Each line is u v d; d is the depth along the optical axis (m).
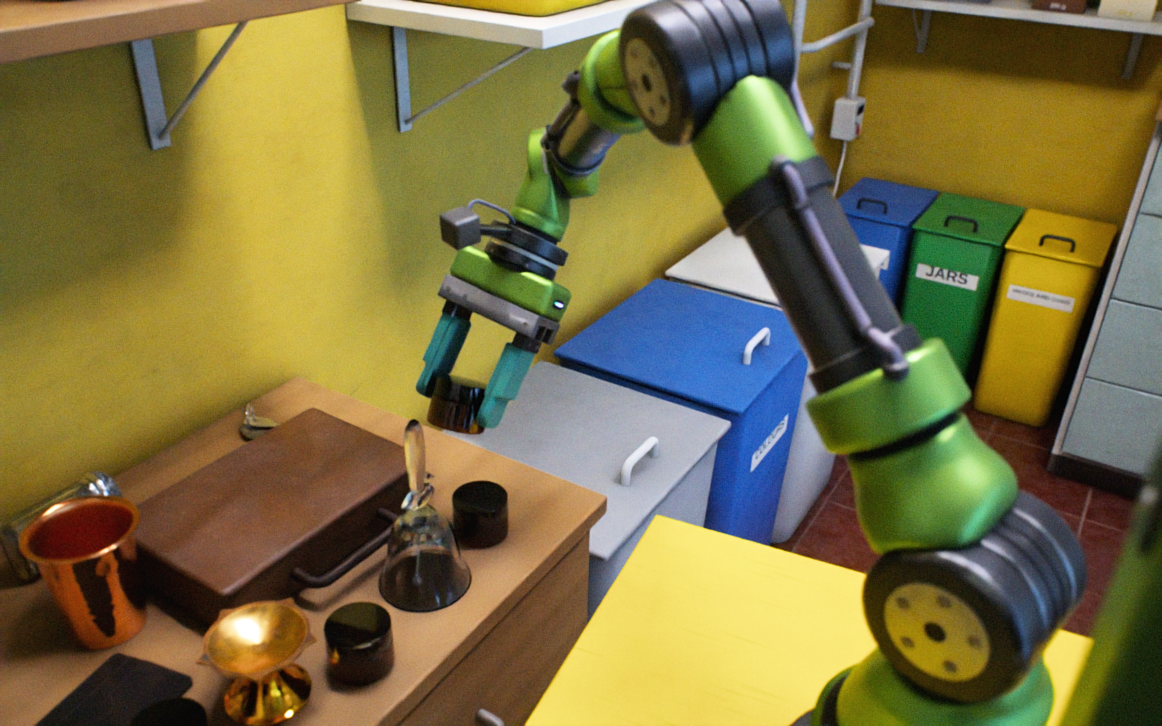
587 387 1.506
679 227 1.993
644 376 1.540
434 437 1.035
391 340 1.293
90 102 0.844
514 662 0.891
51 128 0.821
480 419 0.806
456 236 0.735
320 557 0.830
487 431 1.391
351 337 1.223
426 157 1.249
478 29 0.981
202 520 0.825
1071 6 2.214
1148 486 0.226
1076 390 2.181
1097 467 2.280
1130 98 2.391
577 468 1.317
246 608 0.724
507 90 1.357
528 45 0.958
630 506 1.247
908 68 2.634
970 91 2.576
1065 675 0.740
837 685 0.594
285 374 1.142
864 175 2.821
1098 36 2.372
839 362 0.479
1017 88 2.514
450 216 0.738
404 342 1.319
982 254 2.391
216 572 0.769
